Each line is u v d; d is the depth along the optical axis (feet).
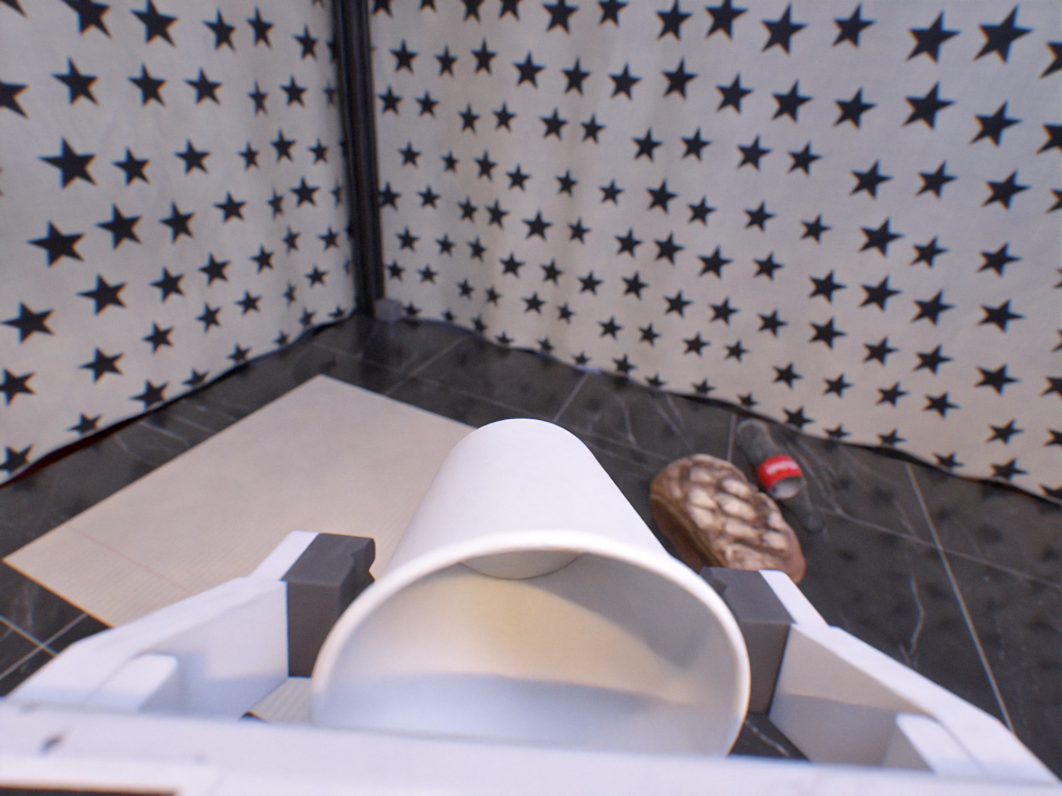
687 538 1.706
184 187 2.125
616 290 2.752
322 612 0.255
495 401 2.576
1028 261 2.033
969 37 1.775
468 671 0.335
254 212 2.410
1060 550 2.068
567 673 0.340
